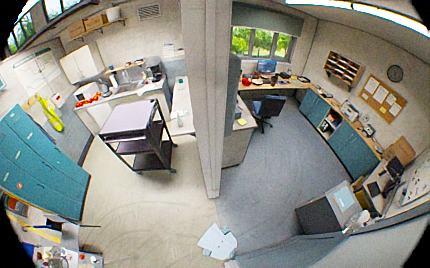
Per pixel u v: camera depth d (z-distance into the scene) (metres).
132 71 2.131
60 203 0.779
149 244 1.106
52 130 1.091
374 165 1.188
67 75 1.354
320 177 1.800
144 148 1.412
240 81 2.570
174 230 1.292
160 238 1.190
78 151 1.694
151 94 2.078
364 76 1.426
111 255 0.854
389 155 0.944
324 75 2.414
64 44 1.100
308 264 0.406
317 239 0.750
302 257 0.550
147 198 1.558
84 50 1.258
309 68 2.824
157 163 1.786
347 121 1.732
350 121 1.705
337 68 1.909
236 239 1.248
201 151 0.742
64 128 1.382
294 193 1.653
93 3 0.895
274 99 1.913
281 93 3.553
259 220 1.415
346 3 0.567
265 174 1.911
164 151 1.947
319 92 2.388
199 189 1.731
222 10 0.274
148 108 1.354
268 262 0.694
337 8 0.865
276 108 2.064
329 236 0.644
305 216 1.244
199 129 0.605
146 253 1.012
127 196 1.525
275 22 1.990
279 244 1.096
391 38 0.576
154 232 1.234
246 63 2.660
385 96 1.083
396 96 0.871
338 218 0.772
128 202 1.463
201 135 0.640
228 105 0.626
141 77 2.289
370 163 1.271
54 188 0.764
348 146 1.754
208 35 0.314
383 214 0.489
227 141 1.437
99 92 1.900
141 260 0.928
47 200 0.589
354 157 1.615
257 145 2.325
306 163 2.024
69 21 0.886
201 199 1.627
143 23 1.573
